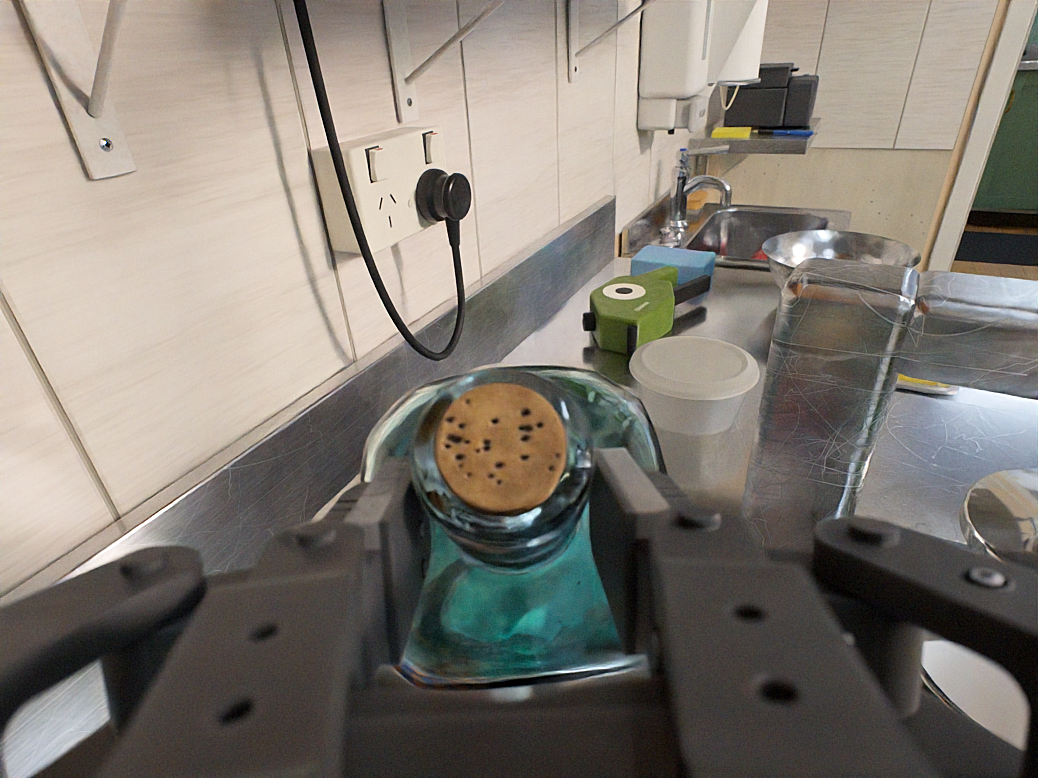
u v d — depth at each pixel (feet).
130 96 1.041
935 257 5.326
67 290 1.014
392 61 1.566
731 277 2.909
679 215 3.934
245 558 1.381
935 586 0.188
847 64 4.992
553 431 0.305
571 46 2.443
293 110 1.343
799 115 4.499
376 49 1.527
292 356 1.485
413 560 0.330
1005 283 0.750
